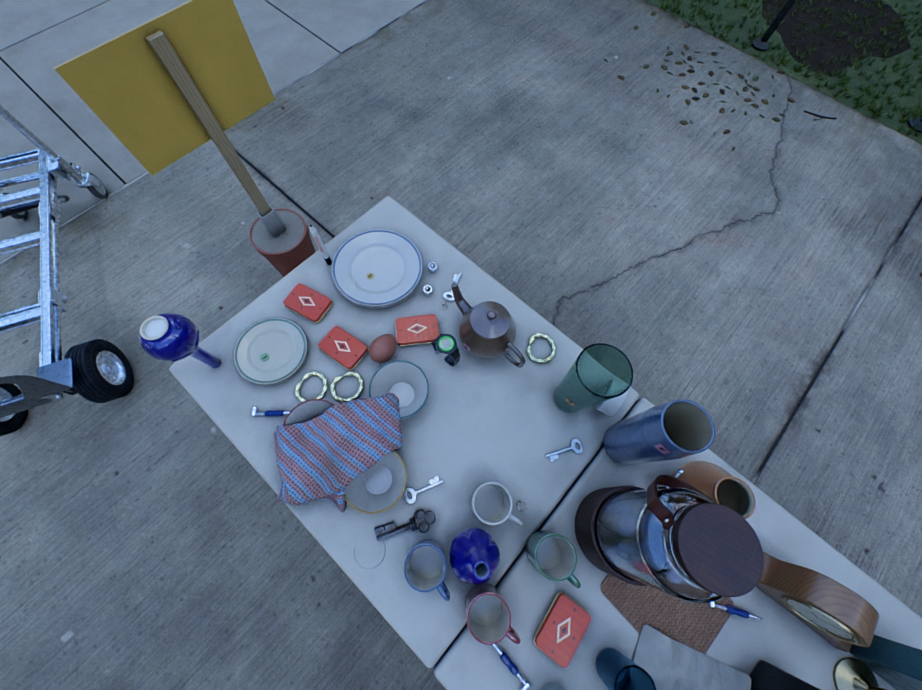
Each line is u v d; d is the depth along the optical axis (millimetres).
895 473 1621
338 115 2278
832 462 1631
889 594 809
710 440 655
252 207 2025
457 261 1073
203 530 1480
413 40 2537
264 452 878
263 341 961
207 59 1033
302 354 945
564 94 2390
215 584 1417
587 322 1836
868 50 2621
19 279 1841
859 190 2173
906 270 1988
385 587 790
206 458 1573
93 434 1596
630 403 941
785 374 1767
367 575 797
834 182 2189
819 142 2298
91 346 1501
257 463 869
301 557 1455
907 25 2707
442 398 933
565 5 2713
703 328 1840
